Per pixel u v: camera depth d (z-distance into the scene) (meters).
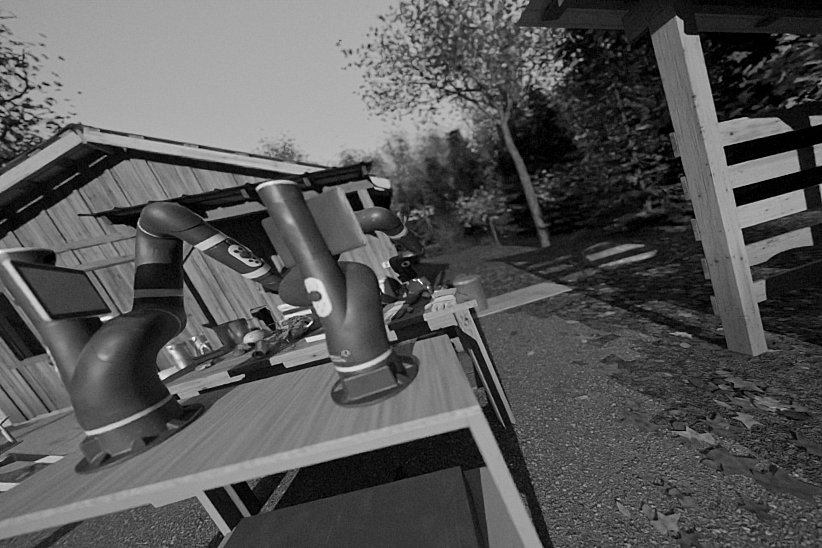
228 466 0.406
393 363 0.544
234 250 0.745
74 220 2.815
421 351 0.674
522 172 7.304
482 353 1.059
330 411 0.492
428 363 0.594
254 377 0.931
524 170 7.282
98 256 2.884
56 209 2.778
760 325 1.146
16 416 2.878
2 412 2.951
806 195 1.240
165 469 0.438
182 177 2.953
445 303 1.013
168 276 0.743
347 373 0.511
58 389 2.937
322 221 0.511
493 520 0.659
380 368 0.506
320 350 0.918
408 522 0.632
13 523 0.410
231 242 0.747
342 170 2.091
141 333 0.558
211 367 0.963
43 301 0.457
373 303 0.536
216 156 2.736
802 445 0.753
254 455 0.417
